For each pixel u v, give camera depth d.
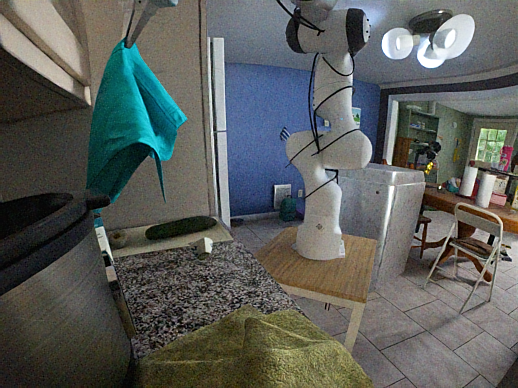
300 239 0.844
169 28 0.506
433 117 3.789
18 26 0.207
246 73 2.781
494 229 1.472
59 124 0.531
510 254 2.780
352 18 0.434
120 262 0.519
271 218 3.869
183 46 0.542
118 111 0.222
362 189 1.681
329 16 0.453
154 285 0.434
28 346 0.122
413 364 1.357
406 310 1.811
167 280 0.449
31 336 0.124
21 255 0.118
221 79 1.285
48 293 0.135
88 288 0.175
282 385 0.188
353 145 0.623
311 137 0.670
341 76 0.573
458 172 4.857
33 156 0.541
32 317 0.124
